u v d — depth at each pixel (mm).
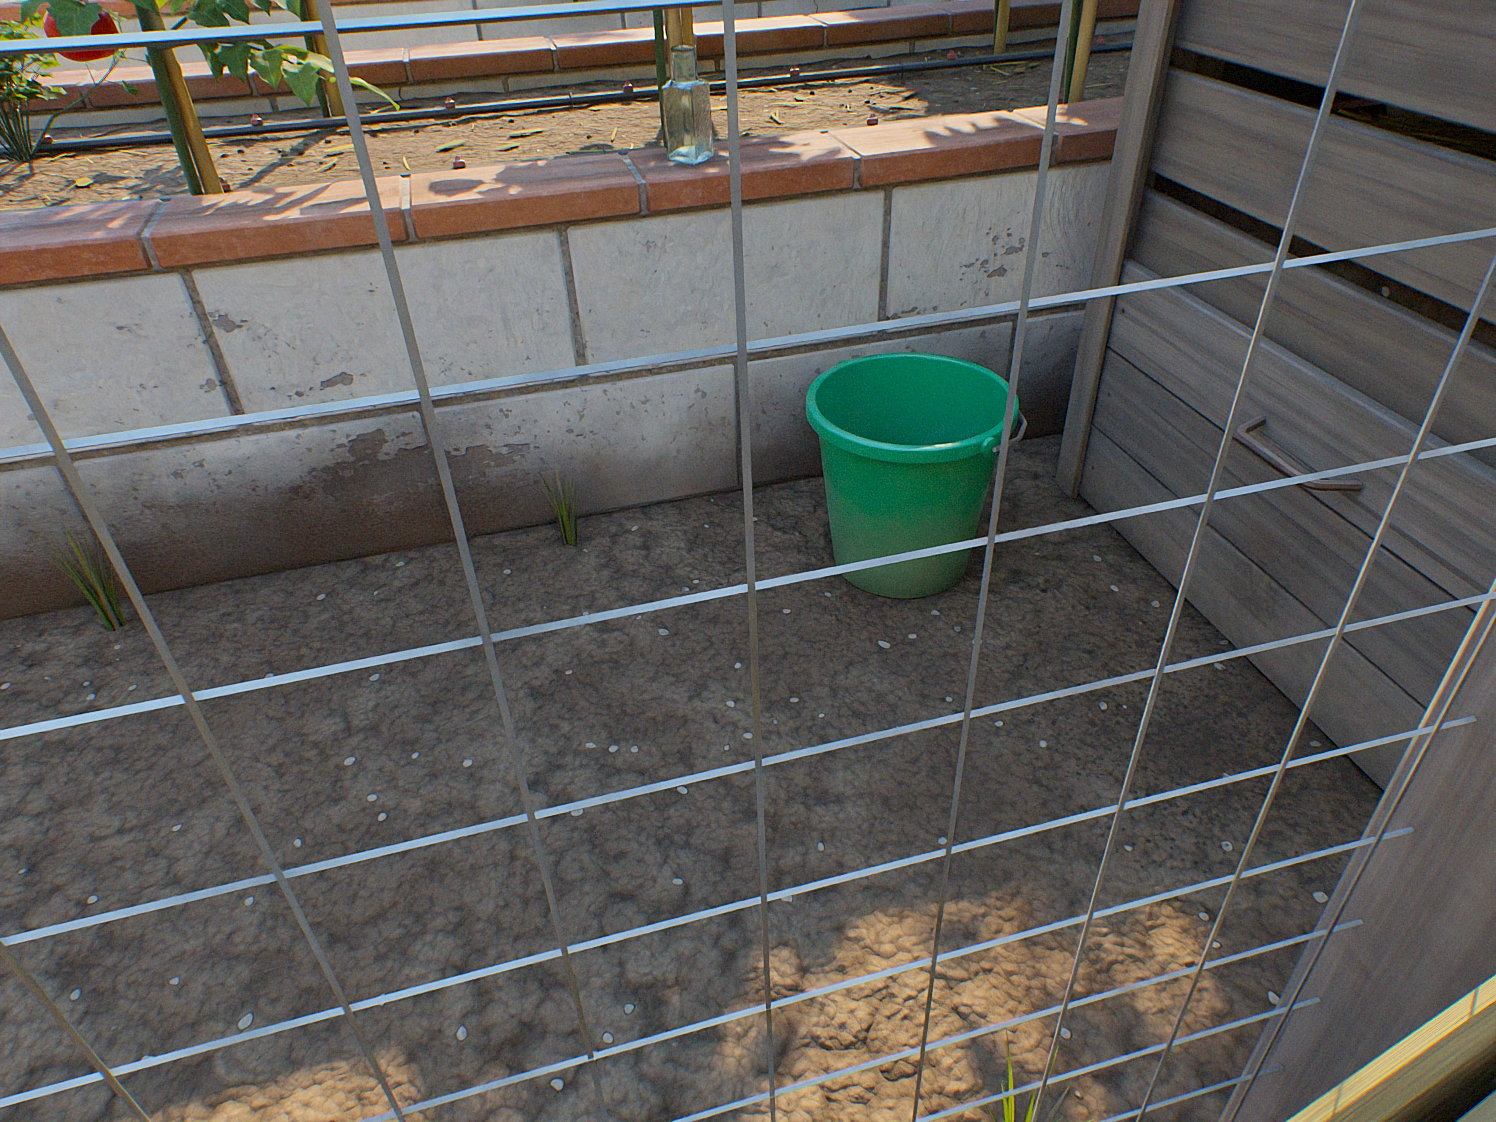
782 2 2917
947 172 1223
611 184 1128
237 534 1251
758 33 1897
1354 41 849
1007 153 1230
